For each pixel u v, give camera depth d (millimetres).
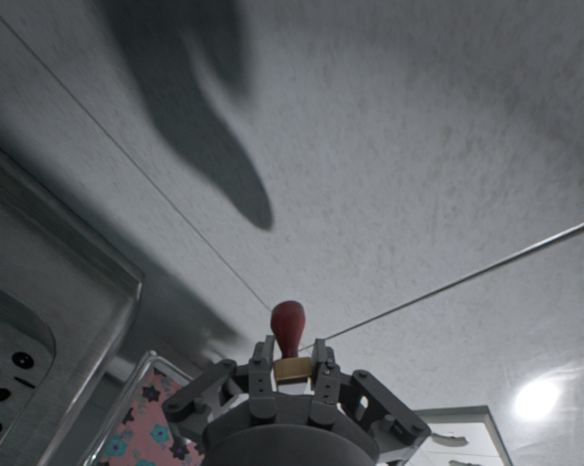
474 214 121
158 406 349
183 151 152
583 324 141
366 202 135
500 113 94
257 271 208
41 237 264
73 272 281
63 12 121
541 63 82
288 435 71
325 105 111
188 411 123
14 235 254
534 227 116
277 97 115
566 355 159
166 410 116
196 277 248
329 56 99
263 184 149
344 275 178
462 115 98
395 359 227
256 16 98
